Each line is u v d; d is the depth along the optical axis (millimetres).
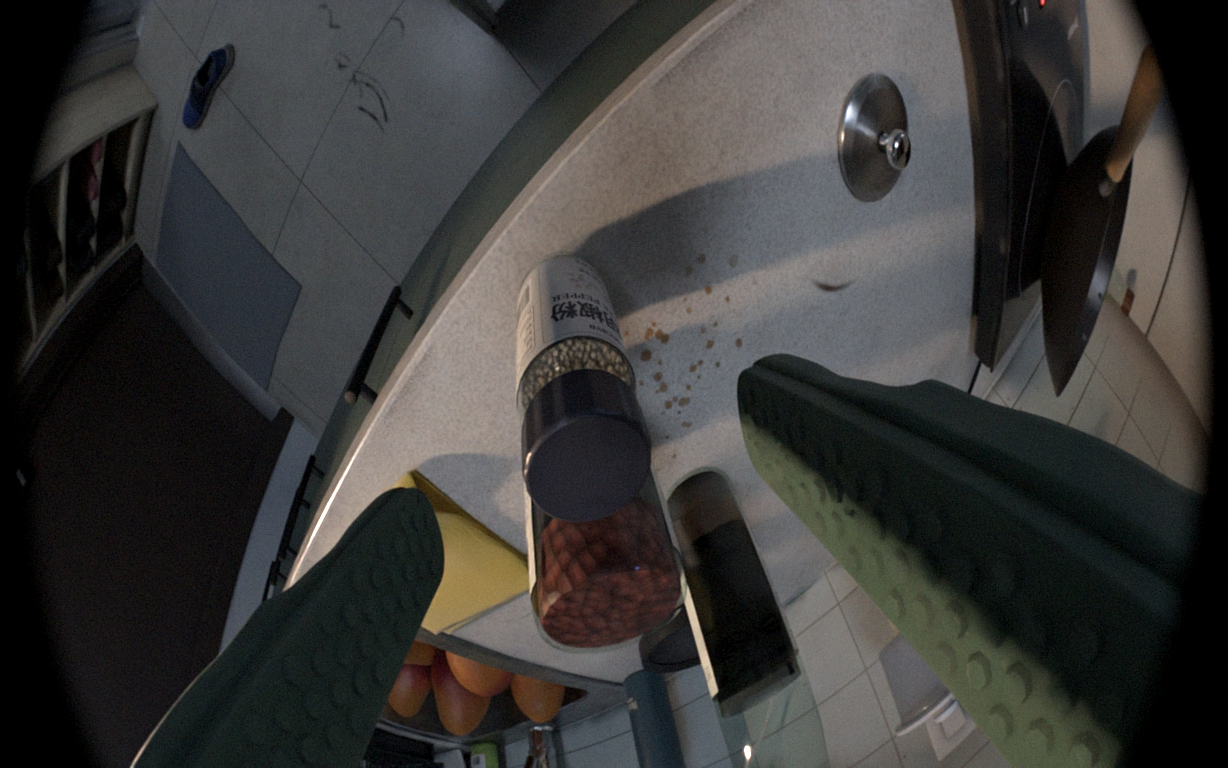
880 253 215
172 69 348
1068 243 136
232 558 648
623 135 154
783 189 181
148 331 585
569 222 170
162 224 548
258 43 489
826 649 441
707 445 270
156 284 617
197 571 562
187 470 644
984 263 224
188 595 500
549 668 440
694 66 142
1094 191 92
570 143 164
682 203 176
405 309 383
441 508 243
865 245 209
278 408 1045
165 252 594
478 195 487
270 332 902
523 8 698
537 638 383
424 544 63
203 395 790
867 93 148
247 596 651
